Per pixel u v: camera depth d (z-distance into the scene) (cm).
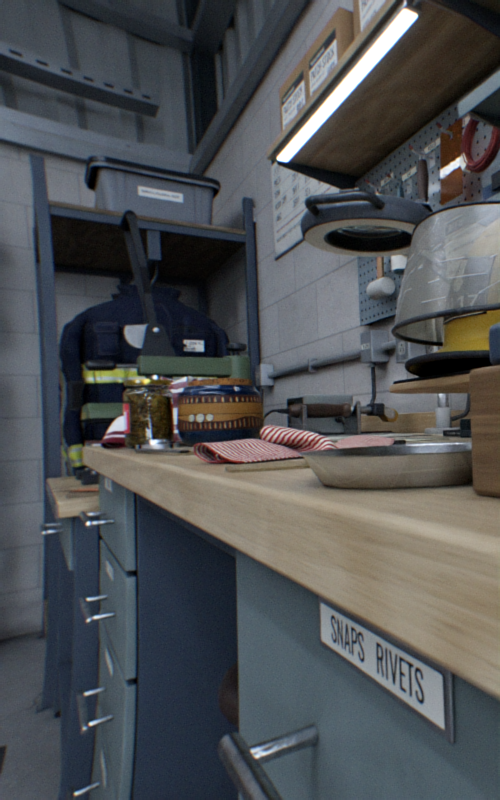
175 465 52.7
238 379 99.5
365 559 21.2
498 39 117.5
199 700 107.4
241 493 33.9
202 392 96.3
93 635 142.9
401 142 158.1
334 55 135.4
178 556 106.1
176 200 258.7
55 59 330.2
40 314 298.0
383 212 80.5
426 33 114.9
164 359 203.6
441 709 22.3
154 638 103.8
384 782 26.5
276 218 241.3
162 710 104.3
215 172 319.1
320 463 28.5
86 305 318.0
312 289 214.2
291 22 218.9
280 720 37.9
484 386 23.4
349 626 28.8
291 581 35.9
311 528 25.3
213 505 39.3
